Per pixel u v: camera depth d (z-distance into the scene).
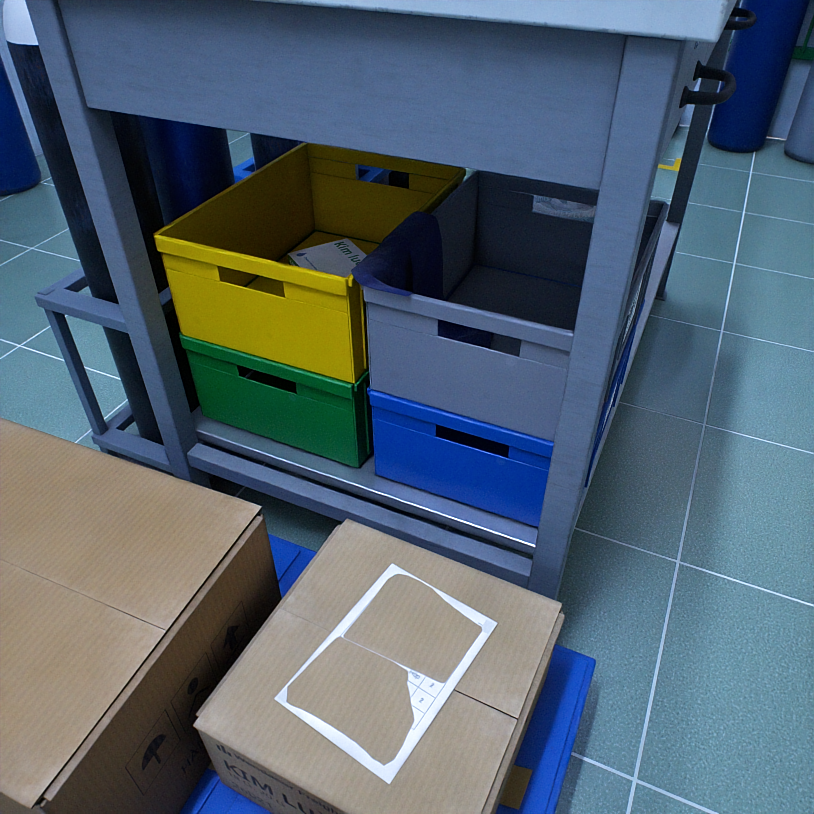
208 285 0.952
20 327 1.766
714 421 1.482
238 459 1.107
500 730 0.683
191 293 0.976
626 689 1.016
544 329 0.758
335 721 0.688
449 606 0.792
